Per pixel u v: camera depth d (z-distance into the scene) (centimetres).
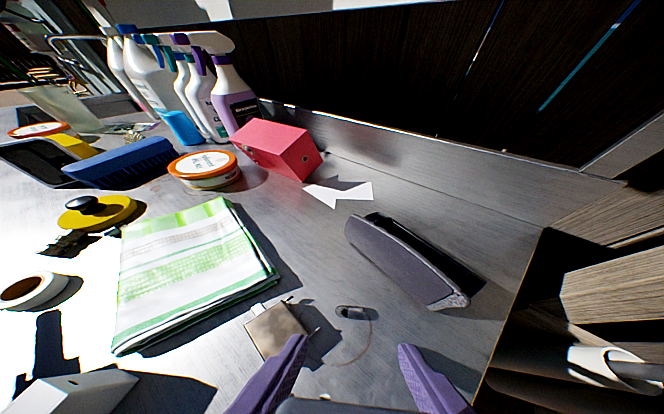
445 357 19.3
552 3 26.6
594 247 43.4
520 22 29.3
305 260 27.8
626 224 37.5
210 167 38.9
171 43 39.6
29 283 25.1
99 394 15.2
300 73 60.6
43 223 34.2
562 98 31.6
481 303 23.0
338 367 18.8
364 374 18.4
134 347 19.7
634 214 35.8
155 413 16.7
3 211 36.8
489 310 22.4
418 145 35.0
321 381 18.1
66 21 101.6
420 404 8.5
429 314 22.2
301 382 18.0
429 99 43.6
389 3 25.0
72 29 104.1
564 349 35.8
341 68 51.2
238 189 40.8
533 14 28.1
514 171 28.5
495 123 39.3
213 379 18.3
